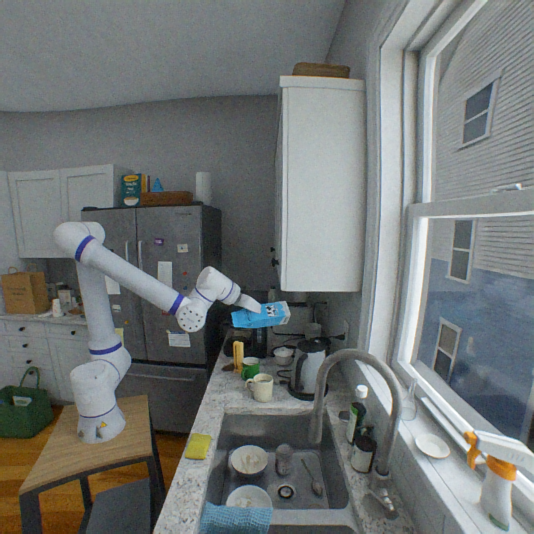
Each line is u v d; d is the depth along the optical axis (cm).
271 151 220.6
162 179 226.6
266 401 104.6
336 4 113.4
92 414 90.7
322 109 89.4
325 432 98.5
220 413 97.2
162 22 123.9
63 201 198.7
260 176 224.7
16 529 125.2
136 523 105.3
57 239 85.0
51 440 90.6
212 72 173.3
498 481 39.2
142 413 112.0
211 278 107.2
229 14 119.6
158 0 112.1
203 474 68.3
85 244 87.4
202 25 126.5
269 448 104.6
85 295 102.9
